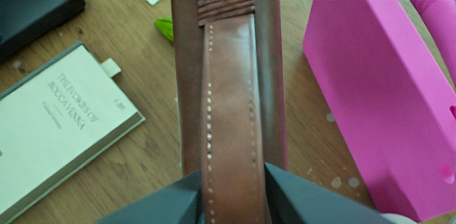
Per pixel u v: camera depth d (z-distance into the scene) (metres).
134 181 0.464
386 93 0.340
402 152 0.343
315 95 0.500
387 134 0.361
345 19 0.376
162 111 0.500
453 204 0.289
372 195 0.439
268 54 0.155
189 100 0.155
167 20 0.526
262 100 0.153
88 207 0.453
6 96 0.488
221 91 0.123
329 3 0.402
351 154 0.466
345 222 0.085
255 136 0.114
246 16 0.144
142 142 0.484
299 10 0.557
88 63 0.503
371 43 0.340
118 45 0.545
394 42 0.309
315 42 0.473
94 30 0.557
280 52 0.162
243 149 0.113
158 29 0.554
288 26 0.546
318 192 0.106
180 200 0.103
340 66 0.420
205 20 0.145
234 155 0.113
